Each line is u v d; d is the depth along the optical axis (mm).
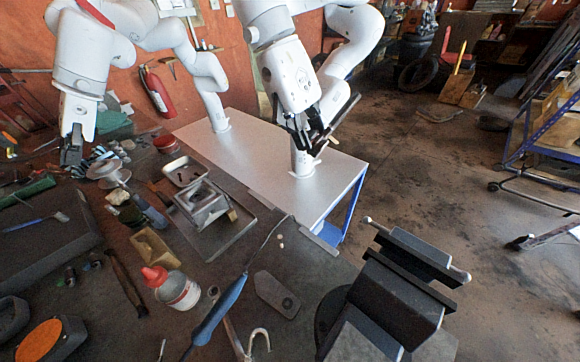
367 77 3988
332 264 452
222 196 485
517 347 991
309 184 808
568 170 1712
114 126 908
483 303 1131
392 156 2132
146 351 357
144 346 363
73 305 418
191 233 527
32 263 439
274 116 309
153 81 1673
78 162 452
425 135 2388
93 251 508
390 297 262
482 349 992
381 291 269
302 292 413
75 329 357
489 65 3798
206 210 466
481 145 2189
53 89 1385
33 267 441
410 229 1493
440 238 1429
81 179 720
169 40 684
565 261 1271
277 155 962
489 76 3675
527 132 1800
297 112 312
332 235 1328
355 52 566
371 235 1475
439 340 347
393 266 283
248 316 388
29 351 331
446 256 293
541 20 3292
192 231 532
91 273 466
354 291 297
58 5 377
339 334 270
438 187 1780
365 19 503
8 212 554
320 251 476
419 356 333
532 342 1001
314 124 389
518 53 3533
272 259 468
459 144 2223
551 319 1063
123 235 538
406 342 261
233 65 2288
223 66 2206
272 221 545
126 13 491
